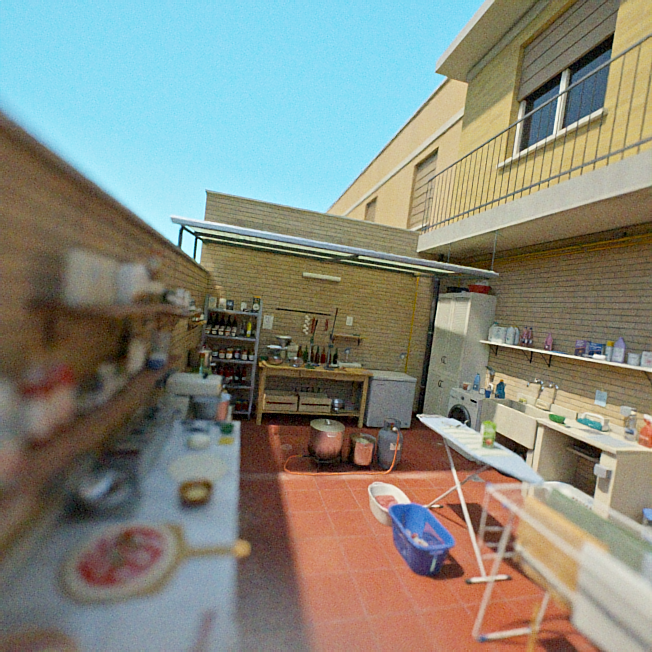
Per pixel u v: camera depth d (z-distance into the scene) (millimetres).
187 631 833
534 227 3697
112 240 1404
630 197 2671
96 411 1024
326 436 3511
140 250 1779
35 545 1027
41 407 776
